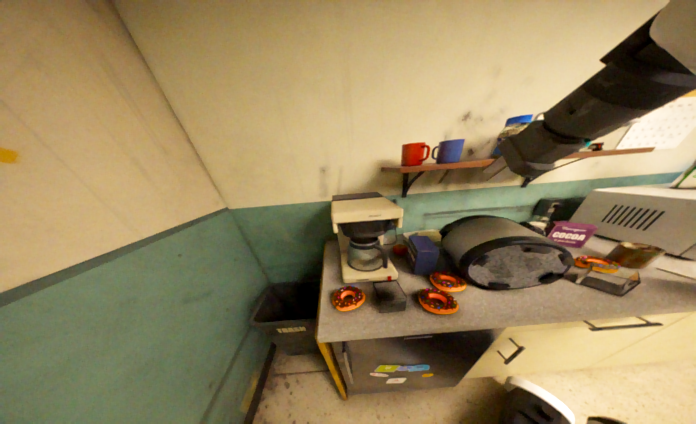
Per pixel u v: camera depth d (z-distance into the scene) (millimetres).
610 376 848
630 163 809
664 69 162
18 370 272
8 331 269
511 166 293
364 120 661
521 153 282
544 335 564
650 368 865
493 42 556
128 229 440
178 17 496
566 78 618
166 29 508
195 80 574
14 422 264
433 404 802
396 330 423
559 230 706
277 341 921
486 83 615
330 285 603
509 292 509
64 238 337
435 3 504
